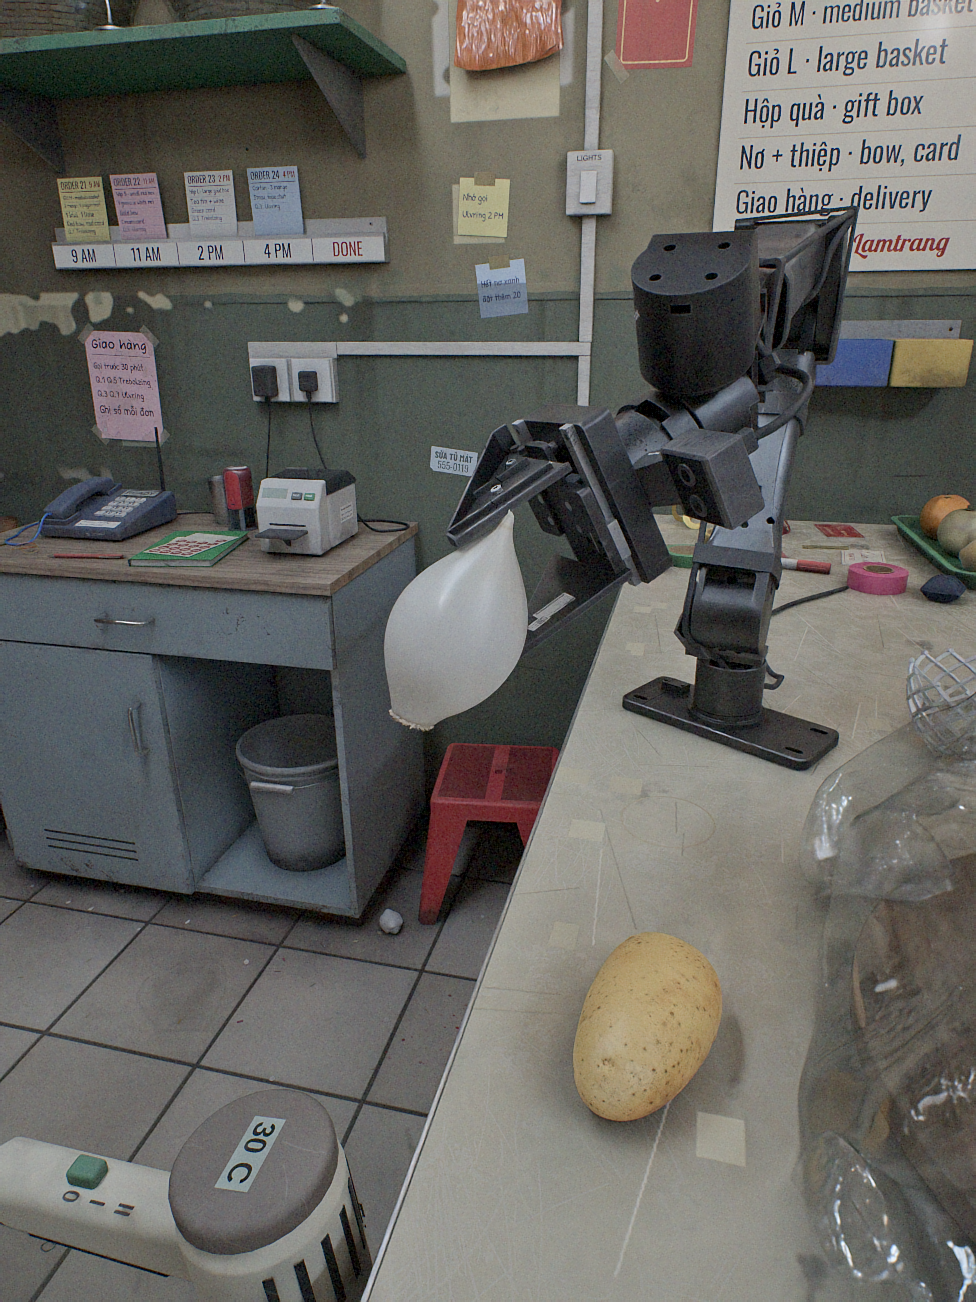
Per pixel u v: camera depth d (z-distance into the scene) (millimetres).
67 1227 409
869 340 1410
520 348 1641
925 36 1330
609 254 1557
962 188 1388
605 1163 381
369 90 1555
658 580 1209
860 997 433
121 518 1708
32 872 1928
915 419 1532
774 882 568
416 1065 1425
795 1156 383
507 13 1432
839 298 693
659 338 440
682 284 420
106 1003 1559
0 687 1684
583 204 1511
